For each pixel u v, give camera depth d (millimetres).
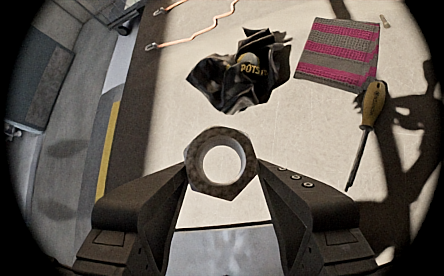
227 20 595
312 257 64
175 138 526
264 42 438
